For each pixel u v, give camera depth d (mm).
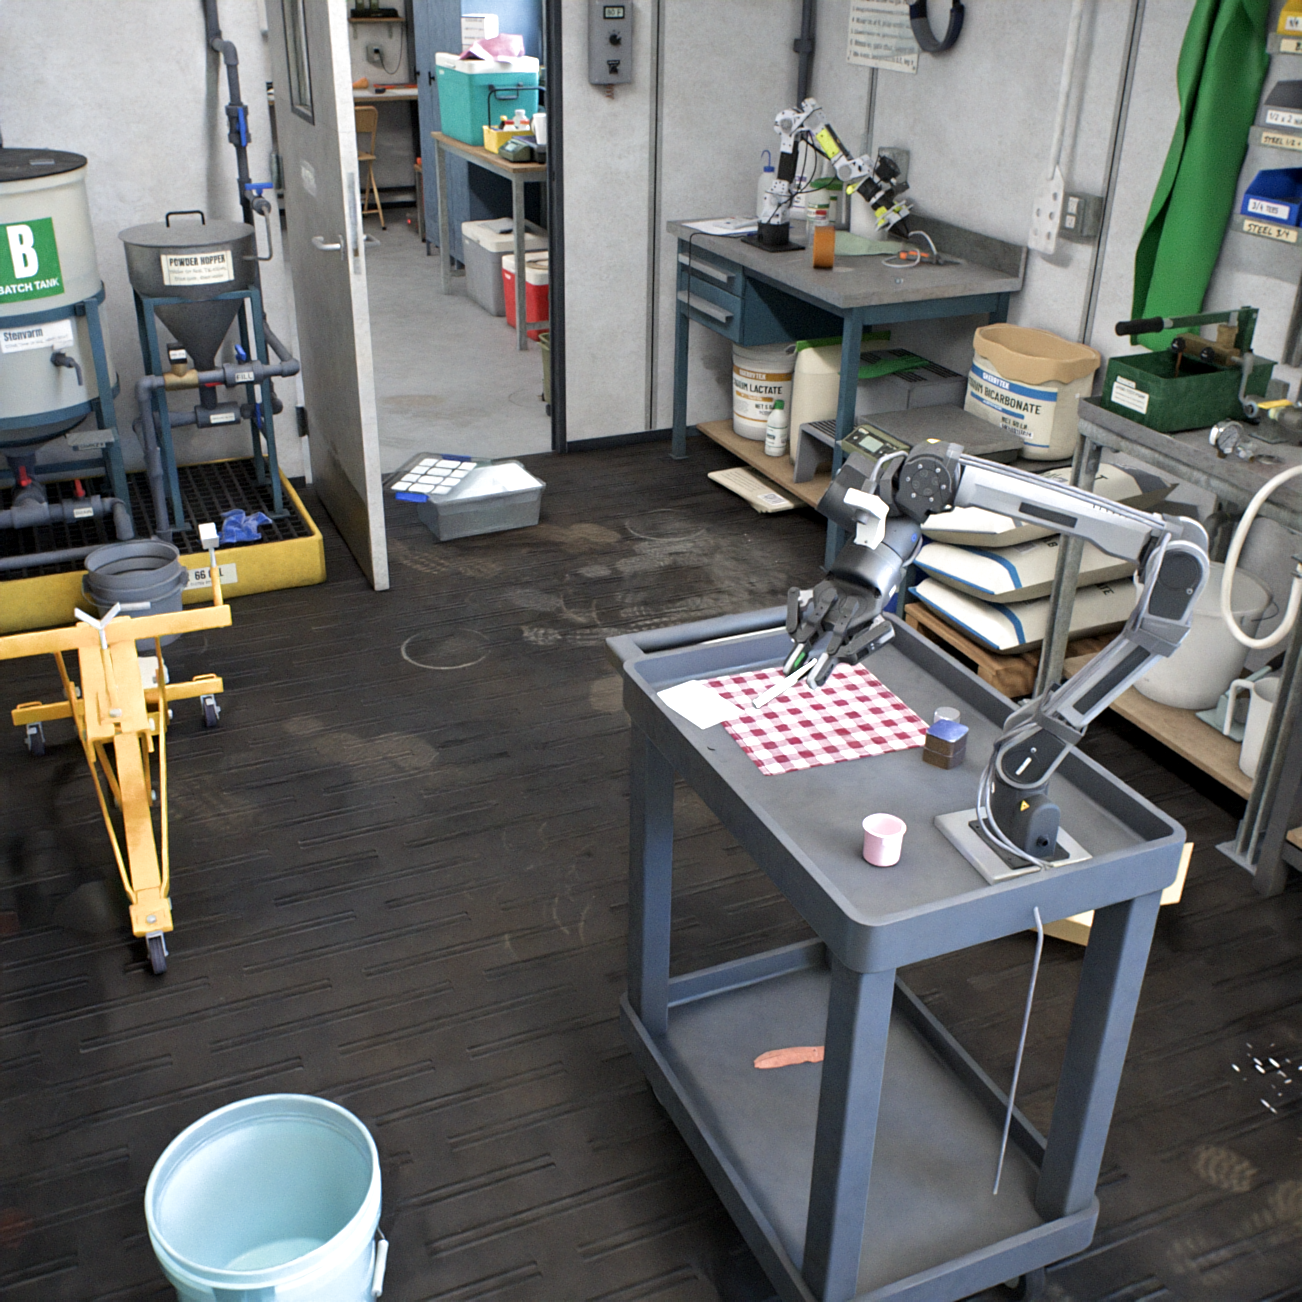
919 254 4329
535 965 2738
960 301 4163
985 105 4235
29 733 3370
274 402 4395
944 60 4377
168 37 4260
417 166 8786
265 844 3091
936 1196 2019
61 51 4167
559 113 4821
